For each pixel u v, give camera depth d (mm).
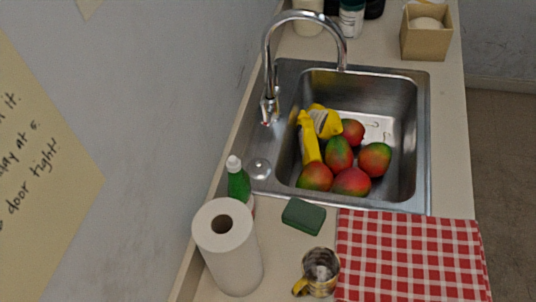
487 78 2443
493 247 1885
